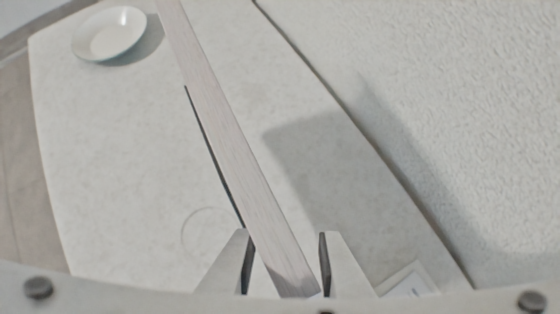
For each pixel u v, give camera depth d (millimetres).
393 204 356
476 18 211
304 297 117
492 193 266
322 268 124
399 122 350
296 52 488
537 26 170
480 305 52
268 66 440
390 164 398
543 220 221
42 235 1175
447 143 297
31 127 1409
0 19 1407
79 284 57
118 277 314
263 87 424
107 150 380
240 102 413
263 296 311
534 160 213
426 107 303
